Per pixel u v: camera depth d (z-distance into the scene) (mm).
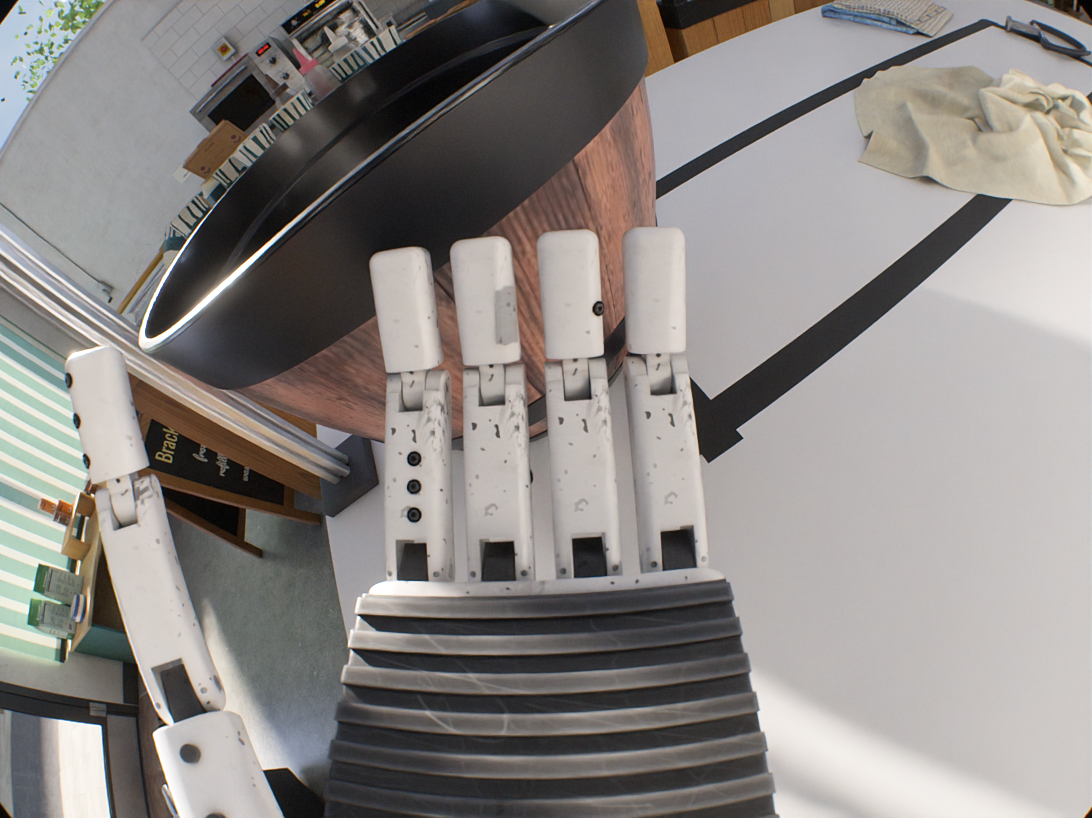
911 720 132
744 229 308
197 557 1776
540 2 198
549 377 102
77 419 61
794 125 344
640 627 71
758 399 243
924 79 302
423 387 103
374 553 308
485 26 232
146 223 2155
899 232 247
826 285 256
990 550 147
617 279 178
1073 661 98
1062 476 138
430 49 253
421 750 57
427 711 61
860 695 150
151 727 1380
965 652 133
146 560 66
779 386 241
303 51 1635
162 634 62
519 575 91
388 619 75
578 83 102
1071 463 137
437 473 98
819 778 138
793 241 283
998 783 93
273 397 154
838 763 138
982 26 307
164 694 58
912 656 146
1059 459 142
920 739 125
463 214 106
